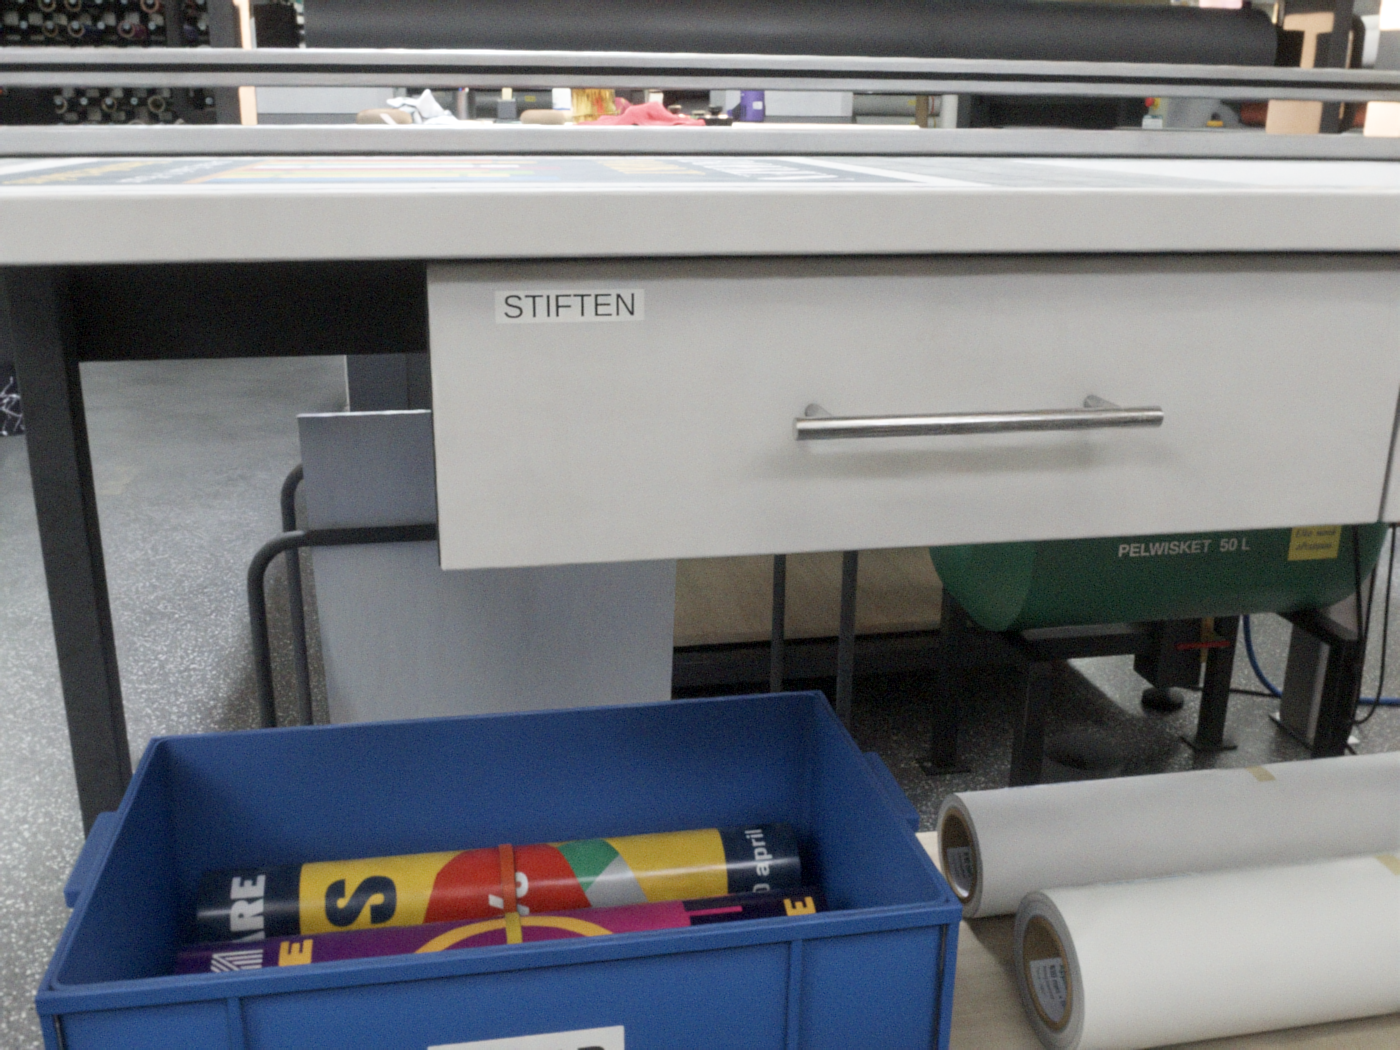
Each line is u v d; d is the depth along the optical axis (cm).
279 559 285.2
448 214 61.8
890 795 104.8
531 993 86.4
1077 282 70.7
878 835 104.9
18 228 58.5
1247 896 103.7
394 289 113.7
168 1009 81.9
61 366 104.6
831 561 238.5
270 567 280.2
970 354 70.8
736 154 111.0
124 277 109.3
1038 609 162.7
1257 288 72.7
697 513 70.6
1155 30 187.4
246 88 172.8
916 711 215.3
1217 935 101.1
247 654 235.4
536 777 119.9
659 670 156.9
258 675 142.1
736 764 123.3
